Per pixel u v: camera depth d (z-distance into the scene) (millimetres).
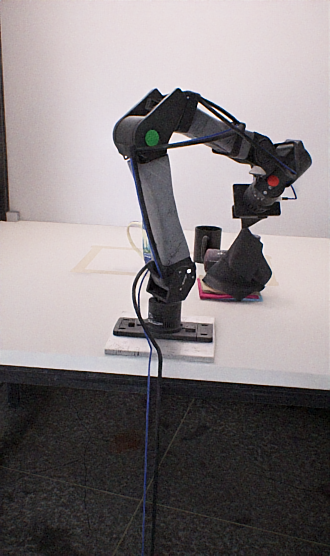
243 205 1163
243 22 1802
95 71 1890
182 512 1725
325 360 987
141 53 1859
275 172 1076
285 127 1892
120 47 1859
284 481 1893
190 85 1877
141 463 1957
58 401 2345
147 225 916
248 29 1807
